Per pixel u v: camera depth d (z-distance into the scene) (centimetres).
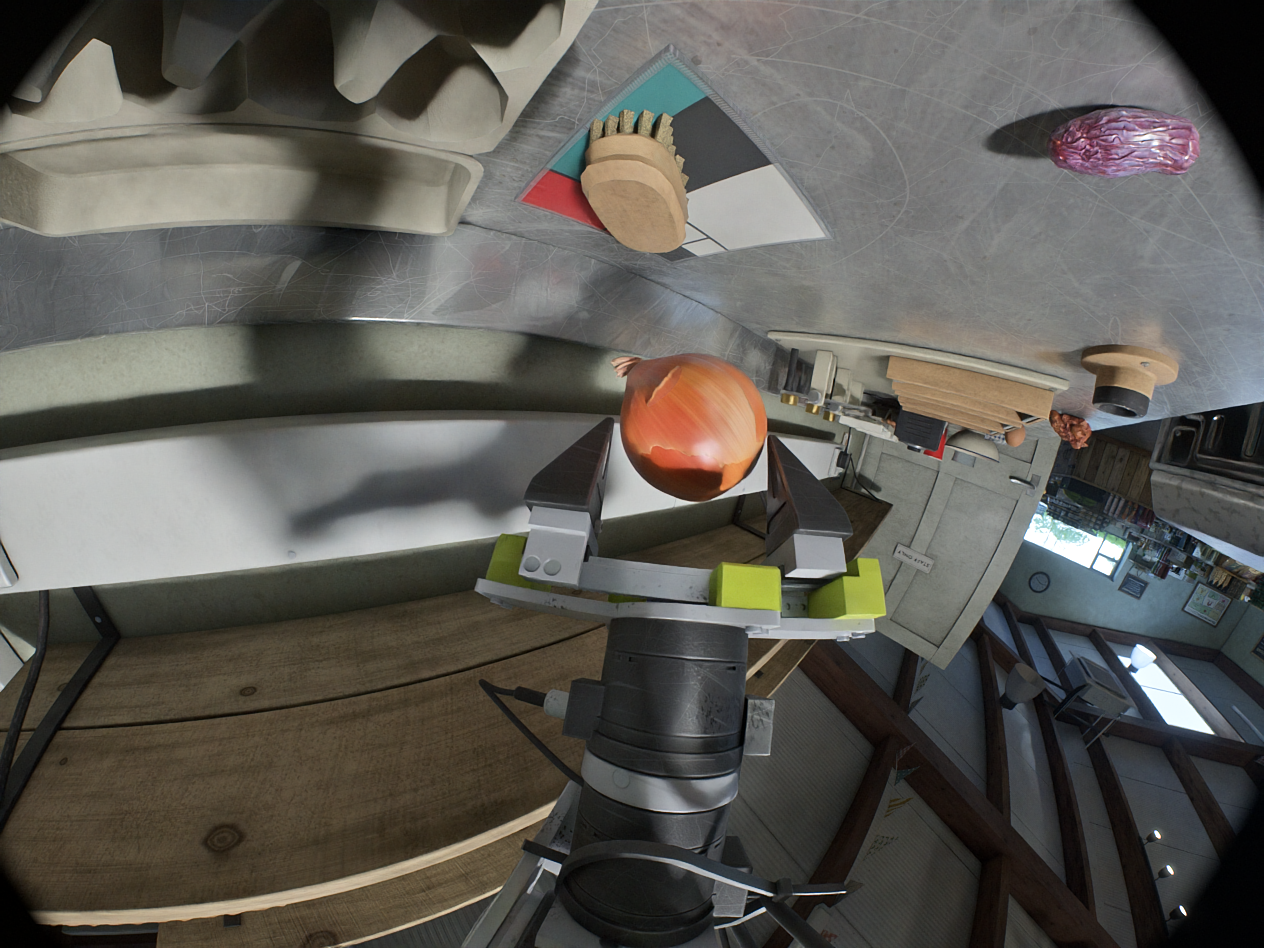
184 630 15.4
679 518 56.6
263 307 14.0
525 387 32.4
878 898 61.6
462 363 27.6
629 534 50.2
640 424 13.8
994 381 21.4
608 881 5.3
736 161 10.6
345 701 18.1
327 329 19.1
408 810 12.4
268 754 11.3
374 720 17.6
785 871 84.1
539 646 30.1
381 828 10.7
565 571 11.2
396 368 24.1
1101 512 134.7
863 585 9.5
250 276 12.4
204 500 12.2
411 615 29.7
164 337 10.0
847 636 10.4
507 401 31.8
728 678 8.5
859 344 33.7
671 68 5.8
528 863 7.6
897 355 31.0
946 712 178.1
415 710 19.7
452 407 28.6
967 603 96.5
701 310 40.0
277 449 15.1
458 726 19.6
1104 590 217.7
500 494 27.2
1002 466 83.1
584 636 32.3
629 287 32.5
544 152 12.1
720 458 12.9
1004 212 5.6
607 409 39.5
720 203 14.8
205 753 8.5
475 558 35.8
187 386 12.6
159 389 10.9
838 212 12.3
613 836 6.1
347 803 11.2
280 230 12.4
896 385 37.6
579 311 30.5
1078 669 144.4
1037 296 8.5
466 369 28.0
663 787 6.5
